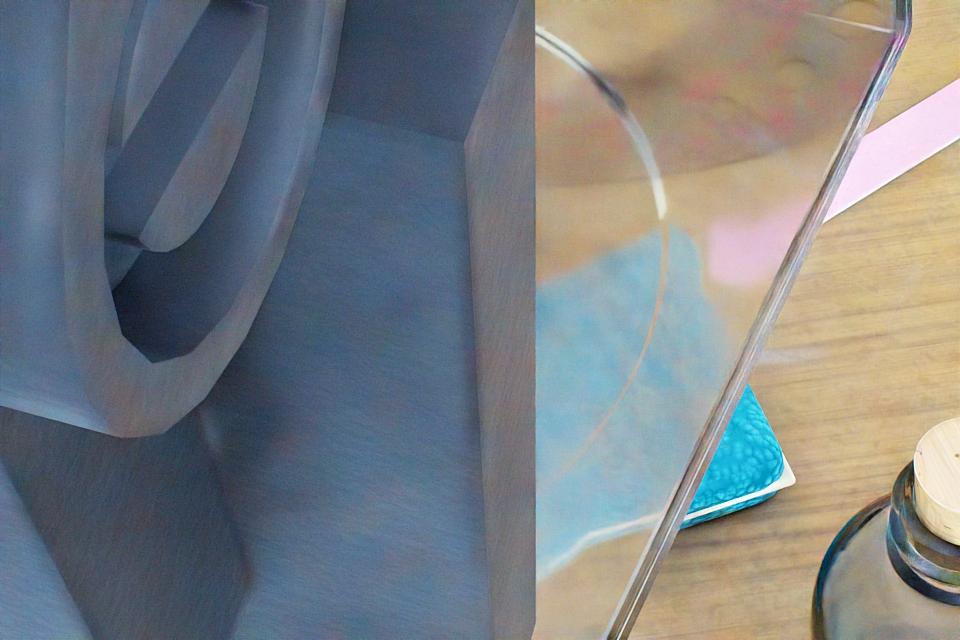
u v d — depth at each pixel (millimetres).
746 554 355
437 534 54
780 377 379
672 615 349
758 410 357
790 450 368
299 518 56
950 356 377
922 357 378
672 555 357
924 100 418
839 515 358
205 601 57
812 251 397
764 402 375
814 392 376
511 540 59
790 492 362
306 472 53
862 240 397
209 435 53
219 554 57
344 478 53
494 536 55
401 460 51
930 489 242
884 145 411
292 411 50
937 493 242
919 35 432
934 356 378
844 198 403
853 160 410
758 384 378
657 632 347
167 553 52
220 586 58
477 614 58
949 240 395
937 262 392
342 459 52
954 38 430
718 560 355
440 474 51
